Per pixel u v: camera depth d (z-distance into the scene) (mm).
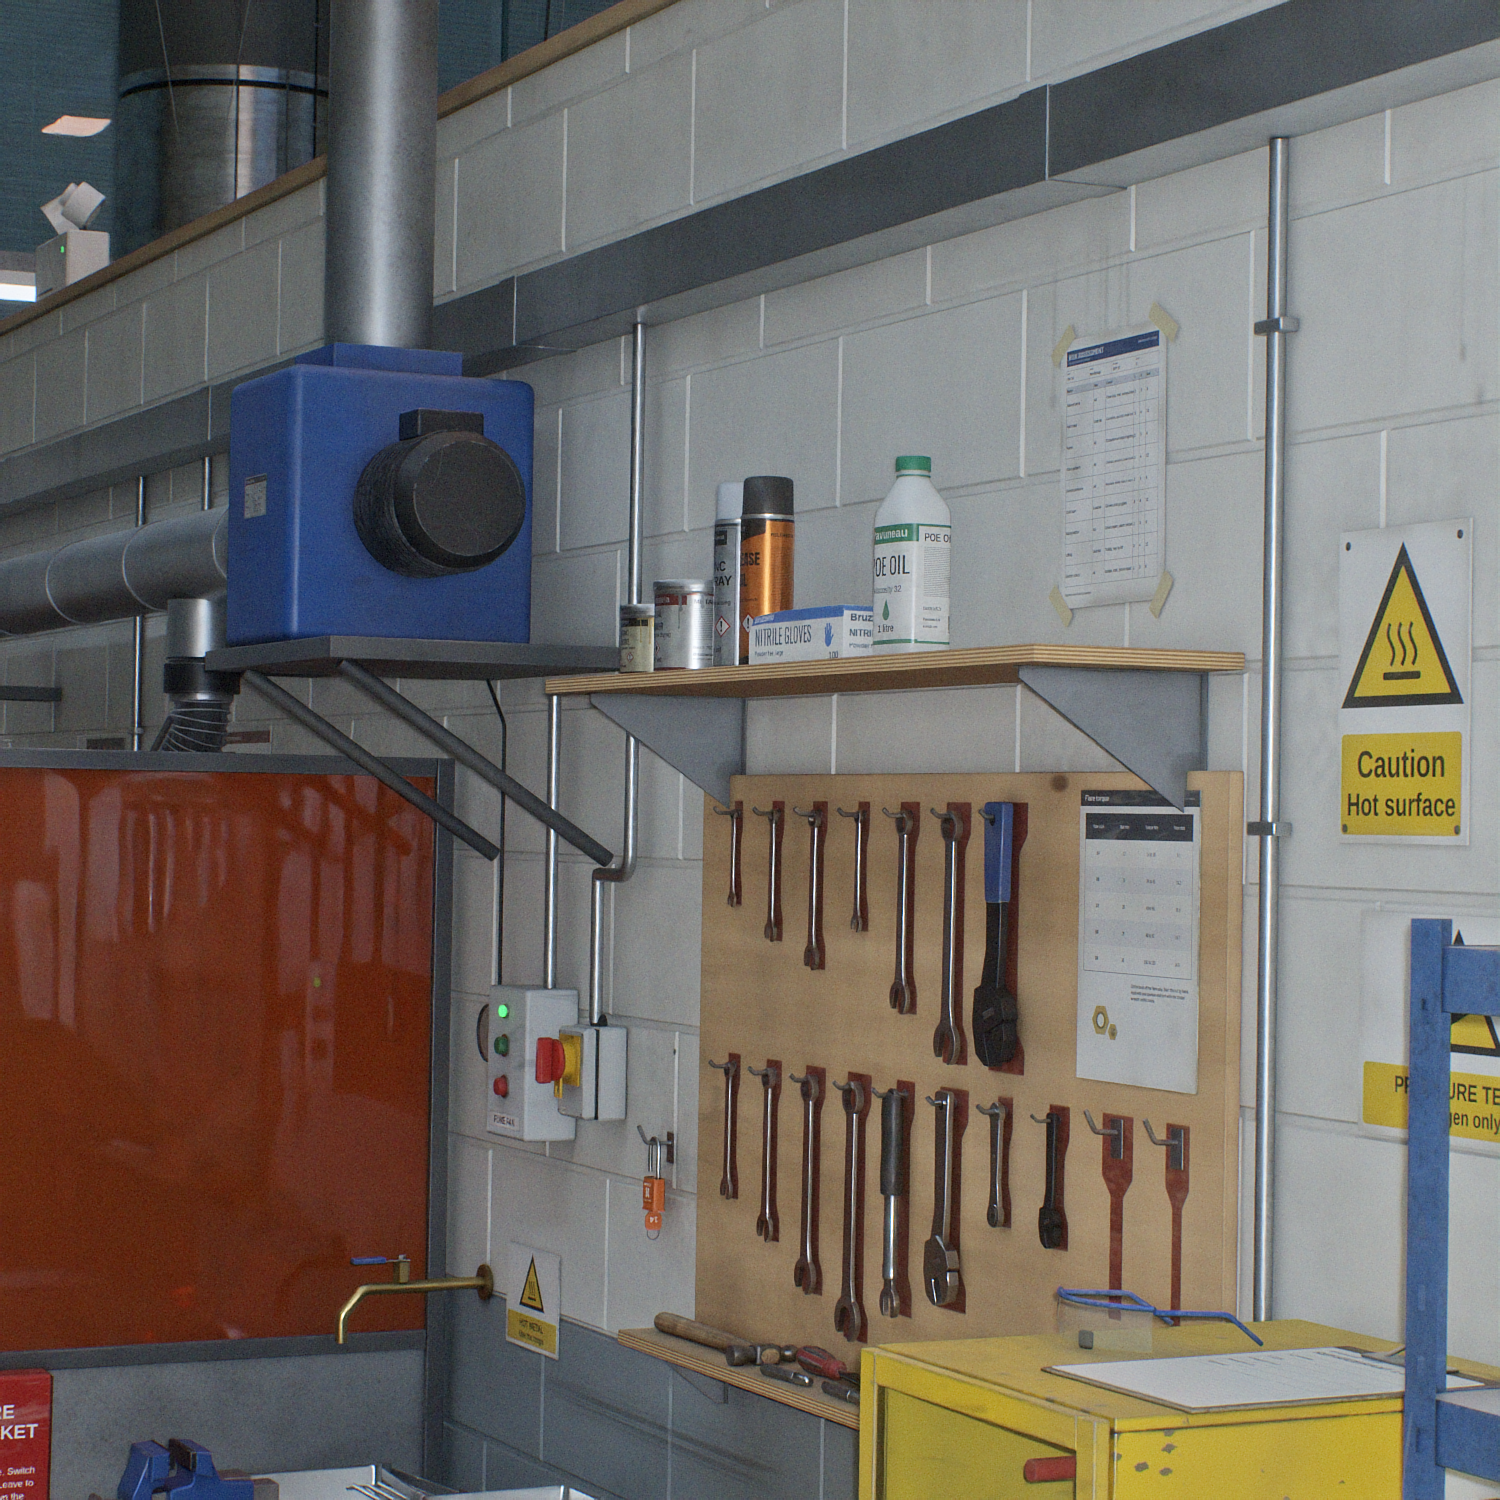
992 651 3393
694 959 4590
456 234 5471
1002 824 3781
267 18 12575
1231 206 3477
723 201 4570
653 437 4752
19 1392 5002
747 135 4505
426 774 5346
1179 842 3495
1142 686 3468
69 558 6446
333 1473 5184
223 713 5879
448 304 5205
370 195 4939
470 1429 5292
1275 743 3361
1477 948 2410
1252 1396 2781
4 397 8151
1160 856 3526
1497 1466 2337
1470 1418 2364
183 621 5848
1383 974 3211
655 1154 4689
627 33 4870
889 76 4151
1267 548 3367
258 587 4918
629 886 4789
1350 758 3264
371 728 5766
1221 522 3479
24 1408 5006
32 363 7915
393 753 5666
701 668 4007
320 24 12695
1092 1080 3640
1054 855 3722
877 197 3957
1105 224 3695
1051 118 3608
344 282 4950
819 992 4216
